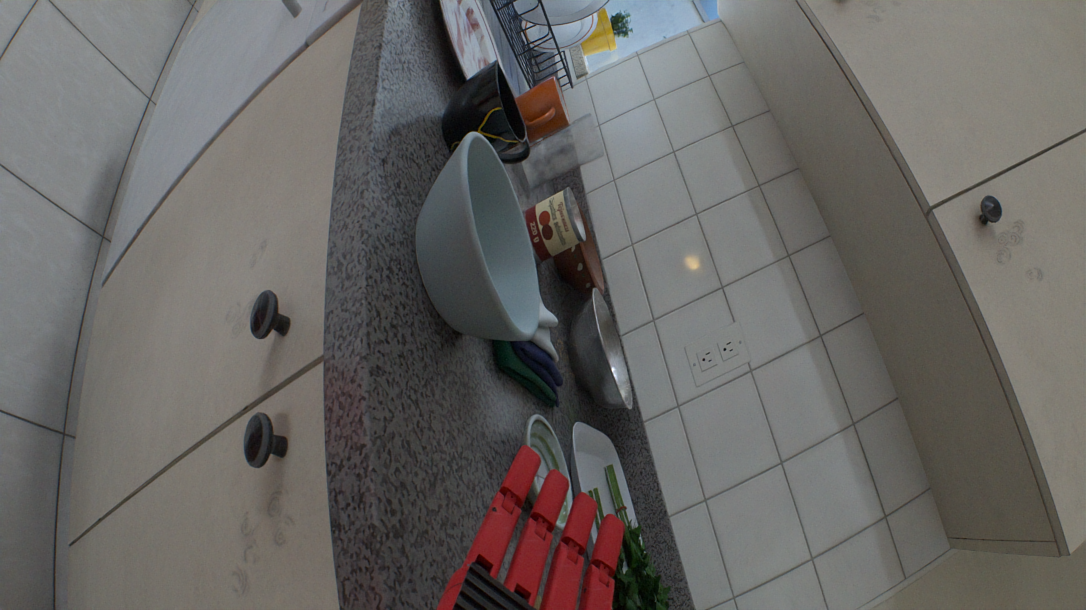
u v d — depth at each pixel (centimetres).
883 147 56.9
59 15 31.2
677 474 77.3
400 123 32.7
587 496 24.0
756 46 91.9
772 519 72.6
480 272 28.2
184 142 41.8
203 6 66.7
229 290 29.5
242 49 45.1
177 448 25.6
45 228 31.8
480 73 40.2
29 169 28.0
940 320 54.9
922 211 52.3
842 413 76.0
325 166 31.1
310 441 23.4
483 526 18.2
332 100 34.0
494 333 32.2
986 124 52.8
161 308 32.0
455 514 26.4
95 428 29.9
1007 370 43.0
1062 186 48.2
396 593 18.5
